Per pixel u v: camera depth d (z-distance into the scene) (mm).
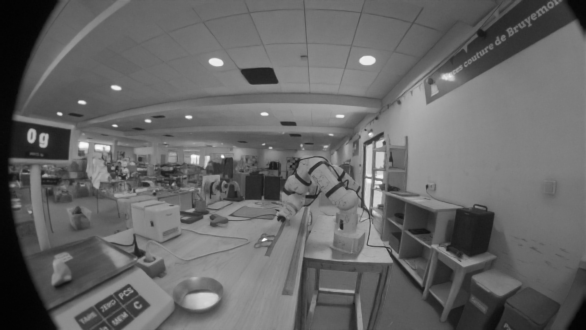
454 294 853
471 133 1255
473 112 1208
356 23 1564
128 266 209
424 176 2069
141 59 1782
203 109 3965
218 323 237
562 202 396
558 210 417
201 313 250
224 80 2984
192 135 9255
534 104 587
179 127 6864
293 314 298
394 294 1339
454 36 1251
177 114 4954
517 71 668
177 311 233
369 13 1385
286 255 575
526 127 679
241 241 652
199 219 829
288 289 384
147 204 538
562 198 400
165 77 2513
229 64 2439
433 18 1230
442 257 1106
